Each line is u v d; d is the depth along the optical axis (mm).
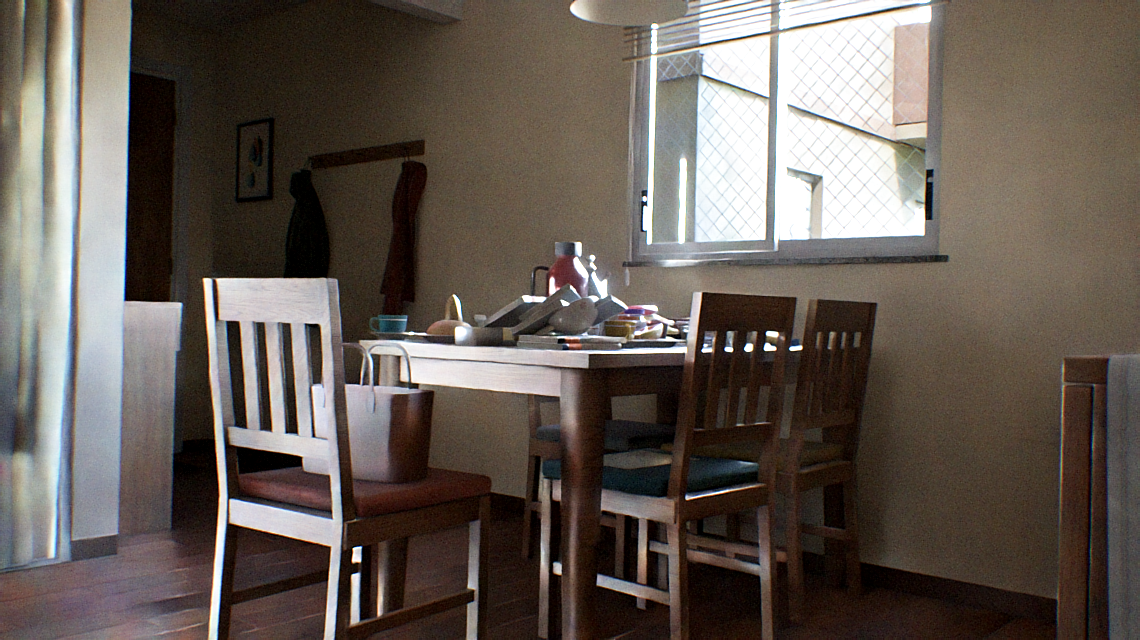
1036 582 2914
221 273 5850
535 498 3480
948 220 3097
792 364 2944
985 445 3014
